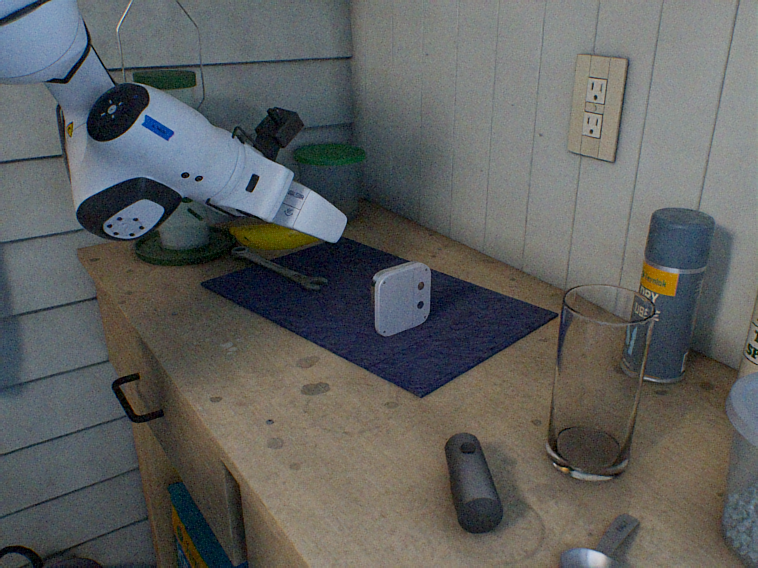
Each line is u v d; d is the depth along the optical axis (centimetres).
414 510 52.4
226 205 76.5
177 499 111.7
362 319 81.2
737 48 65.4
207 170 73.2
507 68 90.8
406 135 113.0
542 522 51.5
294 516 51.7
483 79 95.0
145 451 115.2
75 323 109.3
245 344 76.0
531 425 62.8
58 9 54.1
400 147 115.3
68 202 102.3
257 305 84.1
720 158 69.3
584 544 49.5
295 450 58.9
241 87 111.9
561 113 84.9
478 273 95.7
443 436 61.1
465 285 90.8
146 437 114.4
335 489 54.5
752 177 67.0
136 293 87.8
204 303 85.4
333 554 48.3
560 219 89.1
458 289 89.6
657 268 65.8
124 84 68.4
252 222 114.4
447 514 52.1
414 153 112.4
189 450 73.7
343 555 48.2
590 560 46.3
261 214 75.1
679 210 66.8
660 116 73.8
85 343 111.0
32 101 95.4
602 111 78.8
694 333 76.4
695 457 58.9
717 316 73.6
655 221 65.0
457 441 54.6
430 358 73.0
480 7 92.3
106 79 73.4
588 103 80.1
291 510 52.2
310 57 116.3
